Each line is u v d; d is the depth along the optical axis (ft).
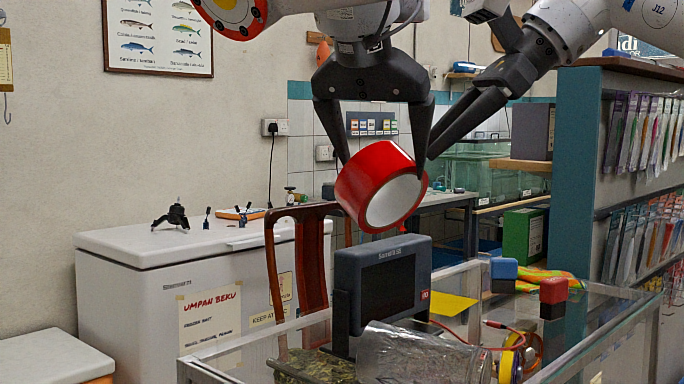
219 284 7.378
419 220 13.583
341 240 11.924
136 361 6.796
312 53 10.856
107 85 8.069
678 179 6.894
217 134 9.474
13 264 7.393
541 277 4.204
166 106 8.758
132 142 8.414
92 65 7.893
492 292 4.033
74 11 7.657
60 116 7.648
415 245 3.123
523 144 5.188
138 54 8.306
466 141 12.565
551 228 4.814
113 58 8.045
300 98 10.735
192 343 7.159
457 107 2.356
